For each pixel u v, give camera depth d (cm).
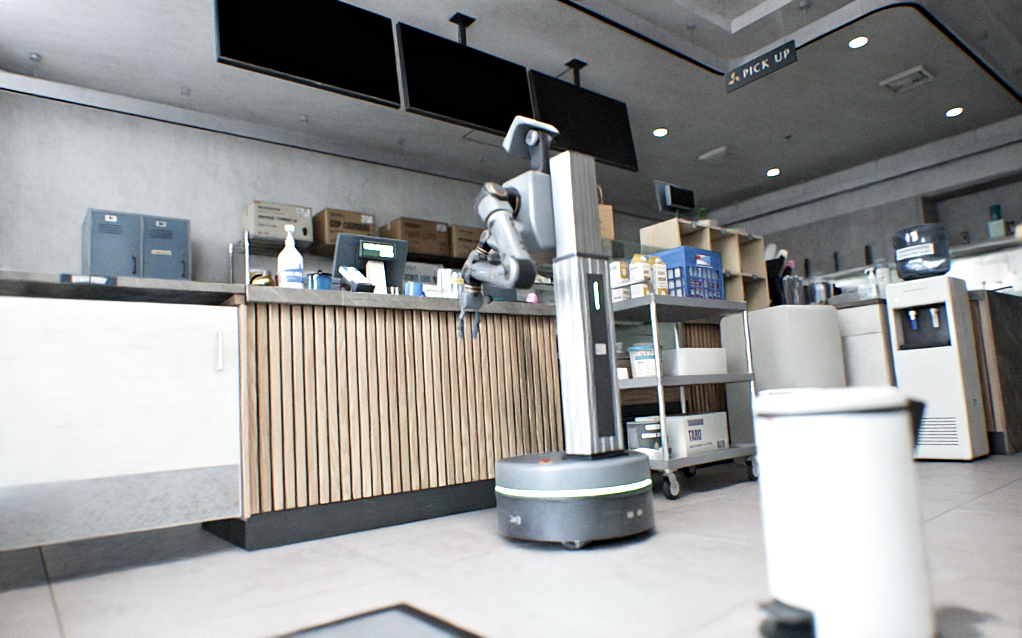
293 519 226.0
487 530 228.9
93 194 445.3
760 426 119.0
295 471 229.1
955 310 329.4
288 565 192.6
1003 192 602.7
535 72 427.3
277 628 135.8
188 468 205.7
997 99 557.7
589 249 211.3
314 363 238.4
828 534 106.0
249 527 216.5
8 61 412.1
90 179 445.2
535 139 228.1
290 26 318.9
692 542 190.8
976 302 354.0
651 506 203.2
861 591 103.2
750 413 361.2
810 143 636.4
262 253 513.8
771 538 116.4
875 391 107.8
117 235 410.5
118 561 211.1
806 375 334.3
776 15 412.2
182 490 203.8
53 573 198.6
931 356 333.2
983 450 330.4
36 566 210.1
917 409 119.1
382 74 347.2
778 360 341.7
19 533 177.2
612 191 752.4
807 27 395.0
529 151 236.5
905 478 106.2
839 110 562.5
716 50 451.2
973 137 624.4
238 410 217.5
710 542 189.3
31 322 184.9
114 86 451.0
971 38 416.9
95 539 254.5
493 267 209.5
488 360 288.5
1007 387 349.9
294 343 233.3
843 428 106.3
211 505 208.5
